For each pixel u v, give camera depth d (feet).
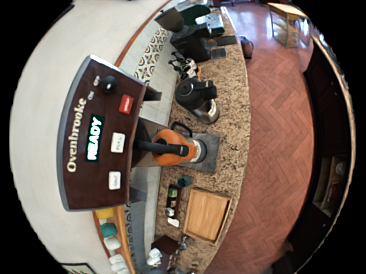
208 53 2.535
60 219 0.606
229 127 2.195
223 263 3.284
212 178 2.227
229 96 2.269
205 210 2.133
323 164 1.578
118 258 1.081
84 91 0.321
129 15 1.264
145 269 1.635
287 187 2.931
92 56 0.300
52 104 0.715
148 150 0.703
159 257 1.812
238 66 2.187
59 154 0.248
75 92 0.282
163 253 1.780
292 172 2.930
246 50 4.044
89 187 0.367
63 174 0.252
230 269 2.806
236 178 1.948
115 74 0.440
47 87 0.529
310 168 2.289
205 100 1.581
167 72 2.896
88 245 0.899
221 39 2.519
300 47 2.007
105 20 0.874
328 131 1.271
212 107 1.913
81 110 0.327
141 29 1.709
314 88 1.865
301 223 1.552
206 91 1.477
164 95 2.929
